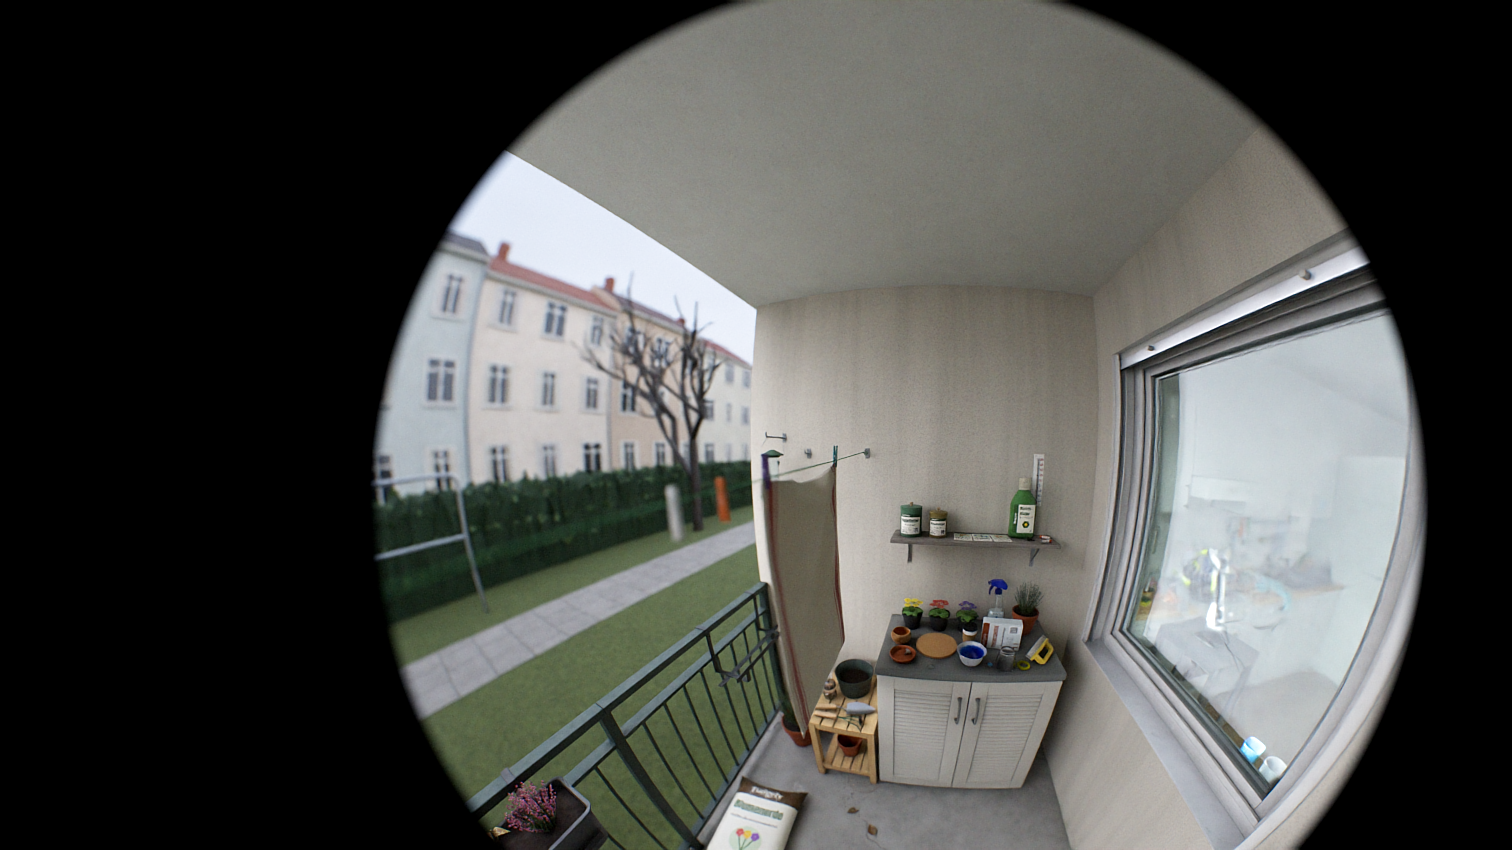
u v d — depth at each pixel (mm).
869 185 608
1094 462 1233
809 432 1399
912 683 1059
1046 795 1065
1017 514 1245
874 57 228
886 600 1485
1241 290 374
